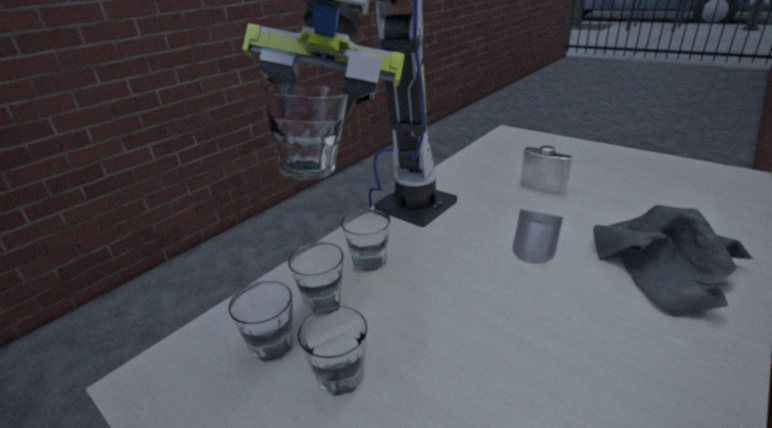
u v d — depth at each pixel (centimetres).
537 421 51.1
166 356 64.0
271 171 249.8
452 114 390.9
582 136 323.5
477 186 105.7
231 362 62.2
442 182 108.9
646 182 101.7
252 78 223.0
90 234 182.7
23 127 154.8
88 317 181.2
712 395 52.4
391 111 82.6
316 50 48.4
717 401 51.7
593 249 80.1
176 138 200.5
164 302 186.7
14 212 159.7
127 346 165.0
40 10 149.3
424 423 51.9
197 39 195.1
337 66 49.7
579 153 119.0
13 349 167.4
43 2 149.4
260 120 234.1
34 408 142.6
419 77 74.9
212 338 66.7
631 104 383.4
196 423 53.8
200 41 196.5
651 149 294.3
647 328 62.5
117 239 192.2
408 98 80.1
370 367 59.9
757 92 390.8
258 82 226.4
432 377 57.7
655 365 56.8
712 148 289.2
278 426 52.8
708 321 62.8
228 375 60.2
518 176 109.0
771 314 63.1
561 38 554.7
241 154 230.8
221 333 67.5
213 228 229.9
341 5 42.3
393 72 49.6
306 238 224.6
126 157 185.5
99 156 177.1
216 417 54.4
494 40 415.3
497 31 415.0
